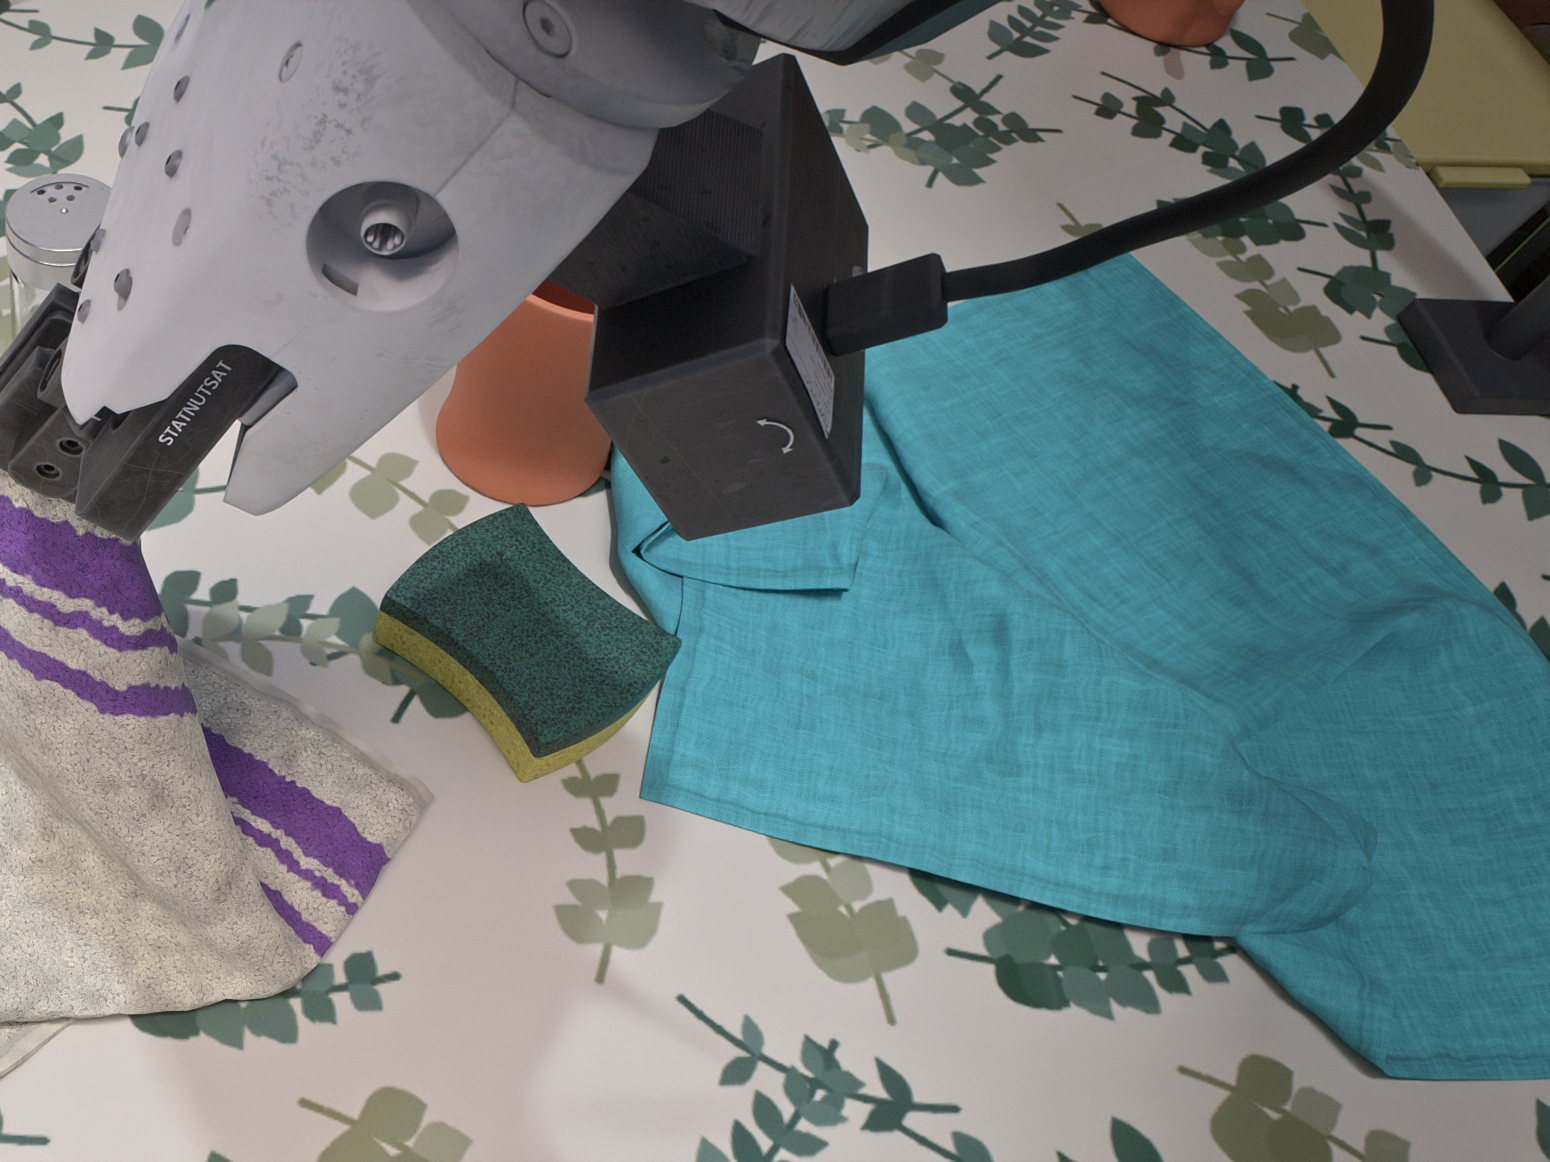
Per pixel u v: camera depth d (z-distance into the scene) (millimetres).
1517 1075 423
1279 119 638
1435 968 440
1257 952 436
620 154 173
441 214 190
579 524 522
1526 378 546
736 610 498
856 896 454
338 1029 434
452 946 446
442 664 481
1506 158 1074
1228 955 444
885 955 444
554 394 468
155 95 236
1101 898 442
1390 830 463
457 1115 422
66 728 375
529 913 451
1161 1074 426
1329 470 536
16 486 329
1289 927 436
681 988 440
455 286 188
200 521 523
